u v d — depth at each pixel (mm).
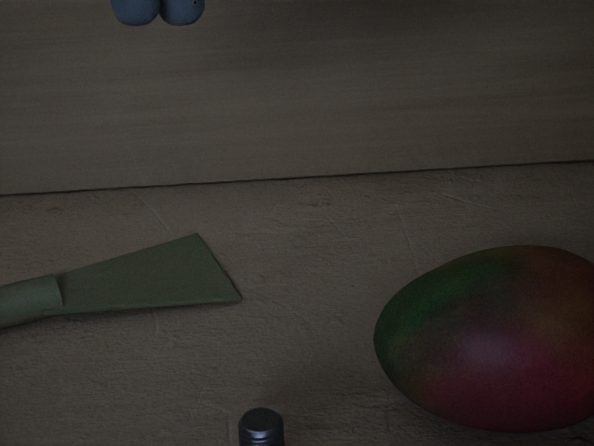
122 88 849
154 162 877
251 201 865
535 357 602
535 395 606
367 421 666
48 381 709
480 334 607
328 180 884
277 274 788
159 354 725
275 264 798
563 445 643
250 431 564
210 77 847
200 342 733
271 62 843
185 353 725
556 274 620
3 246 833
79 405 690
